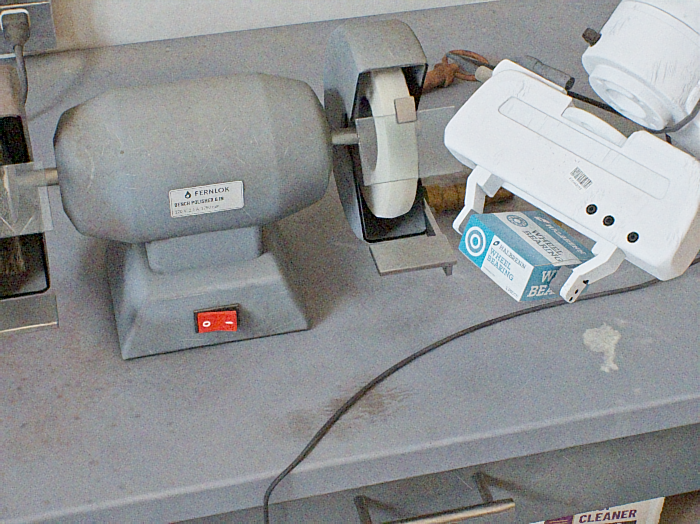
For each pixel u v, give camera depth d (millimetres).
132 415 1091
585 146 889
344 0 1606
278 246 1189
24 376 1125
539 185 890
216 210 1068
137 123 1042
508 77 932
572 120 894
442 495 1166
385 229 1179
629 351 1157
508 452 1102
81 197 1044
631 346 1162
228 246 1124
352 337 1167
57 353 1147
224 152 1050
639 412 1112
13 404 1099
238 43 1555
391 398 1110
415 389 1118
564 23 1601
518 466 1167
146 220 1059
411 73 1115
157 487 1032
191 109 1055
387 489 1141
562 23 1601
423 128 1422
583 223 868
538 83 920
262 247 1145
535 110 916
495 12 1620
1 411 1093
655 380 1130
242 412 1095
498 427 1086
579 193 875
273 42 1558
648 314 1195
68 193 1051
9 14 1445
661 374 1136
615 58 870
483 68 961
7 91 1012
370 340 1164
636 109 917
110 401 1103
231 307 1125
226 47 1548
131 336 1123
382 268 1077
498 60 1533
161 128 1044
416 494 1156
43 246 1159
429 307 1199
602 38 888
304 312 1158
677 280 1232
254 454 1060
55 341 1159
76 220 1064
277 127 1061
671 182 849
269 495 1046
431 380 1127
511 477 1175
